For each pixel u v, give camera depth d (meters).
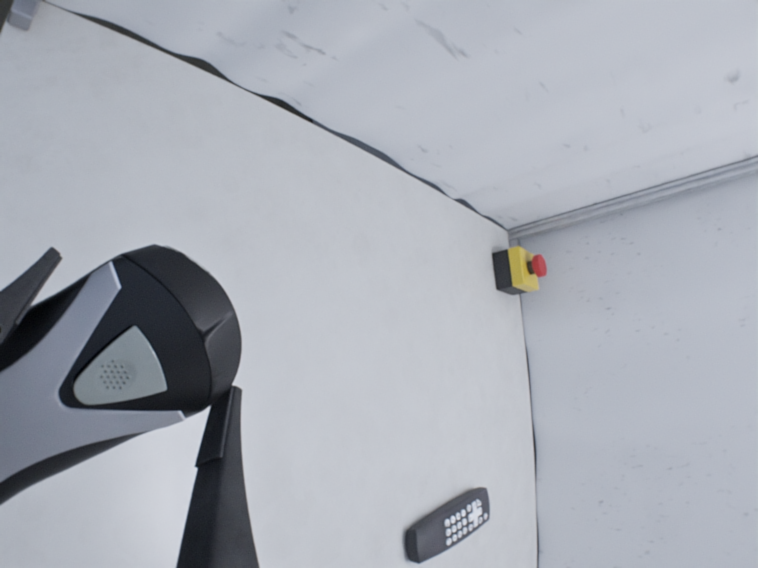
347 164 0.567
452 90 0.500
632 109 0.515
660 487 0.626
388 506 0.488
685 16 0.360
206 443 0.134
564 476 0.745
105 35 0.353
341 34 0.404
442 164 0.652
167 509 0.313
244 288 0.417
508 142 0.598
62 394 0.108
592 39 0.408
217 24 0.384
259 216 0.448
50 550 0.242
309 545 0.399
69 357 0.109
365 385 0.505
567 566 0.698
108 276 0.117
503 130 0.568
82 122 0.328
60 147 0.311
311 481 0.421
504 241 0.874
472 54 0.434
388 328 0.556
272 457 0.396
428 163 0.648
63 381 0.108
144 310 0.118
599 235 0.793
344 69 0.460
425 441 0.561
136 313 0.117
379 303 0.553
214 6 0.358
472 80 0.482
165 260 0.125
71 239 0.308
